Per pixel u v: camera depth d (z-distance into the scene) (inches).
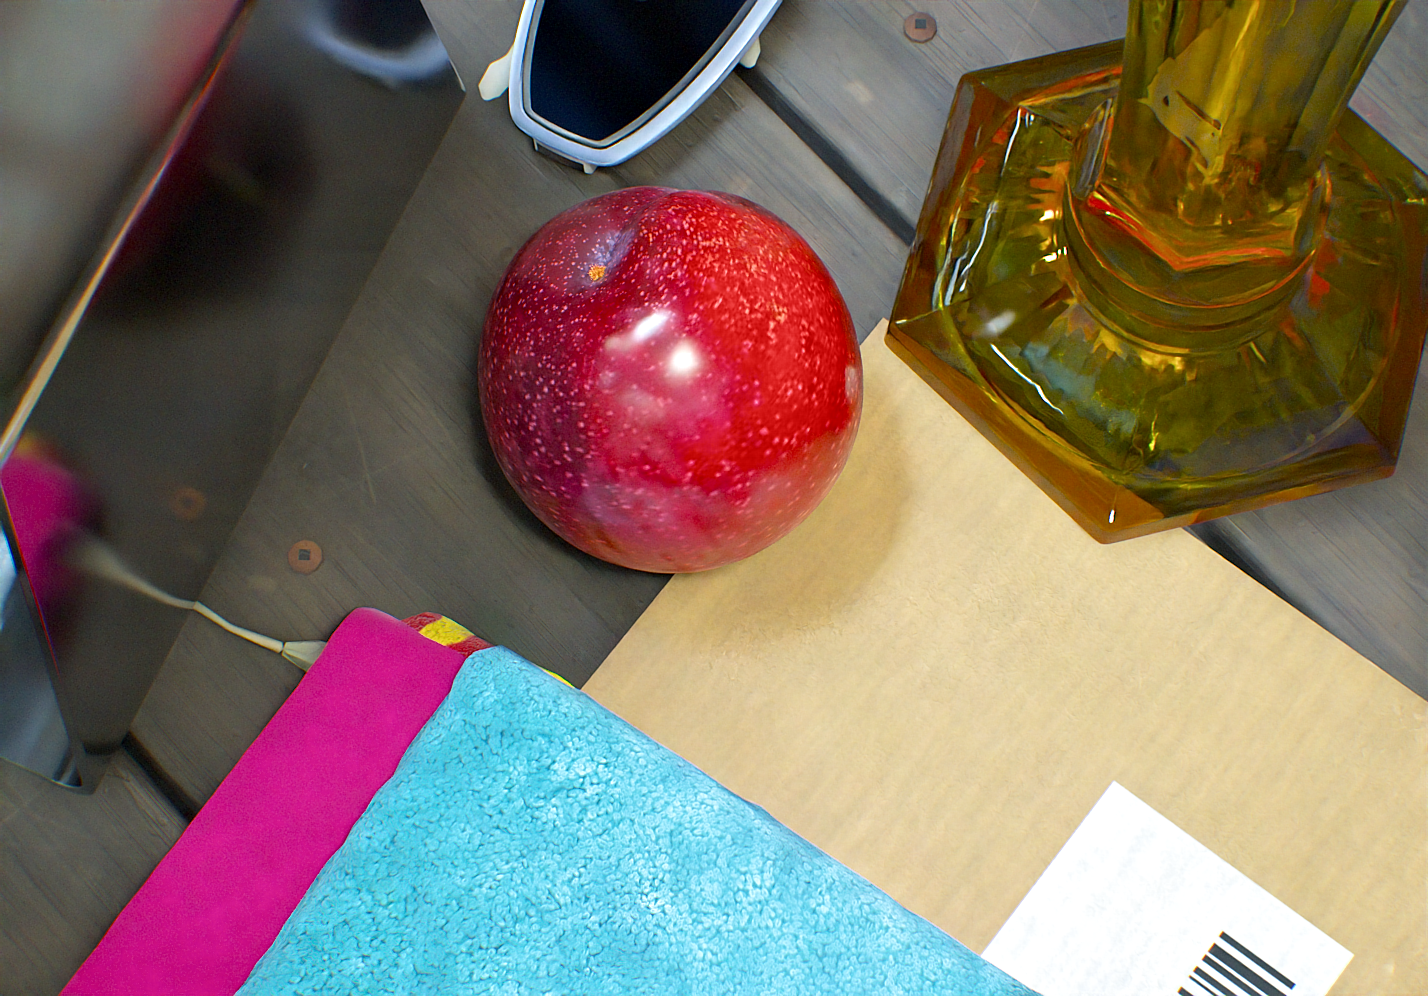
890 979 23.61
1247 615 25.37
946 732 25.14
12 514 21.13
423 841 24.01
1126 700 25.19
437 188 26.75
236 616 25.72
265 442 25.42
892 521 25.63
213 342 23.38
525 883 23.87
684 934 23.72
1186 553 25.52
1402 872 24.77
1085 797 24.98
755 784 25.04
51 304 20.64
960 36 27.07
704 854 23.89
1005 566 25.51
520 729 24.11
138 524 23.46
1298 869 24.79
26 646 25.53
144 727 25.48
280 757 24.59
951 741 25.12
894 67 26.99
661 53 26.48
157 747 25.44
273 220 23.51
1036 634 25.35
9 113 20.13
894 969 23.63
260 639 25.53
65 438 21.46
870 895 23.88
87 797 25.31
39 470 21.26
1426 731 25.09
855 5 27.16
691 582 25.51
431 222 26.66
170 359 22.70
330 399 26.23
